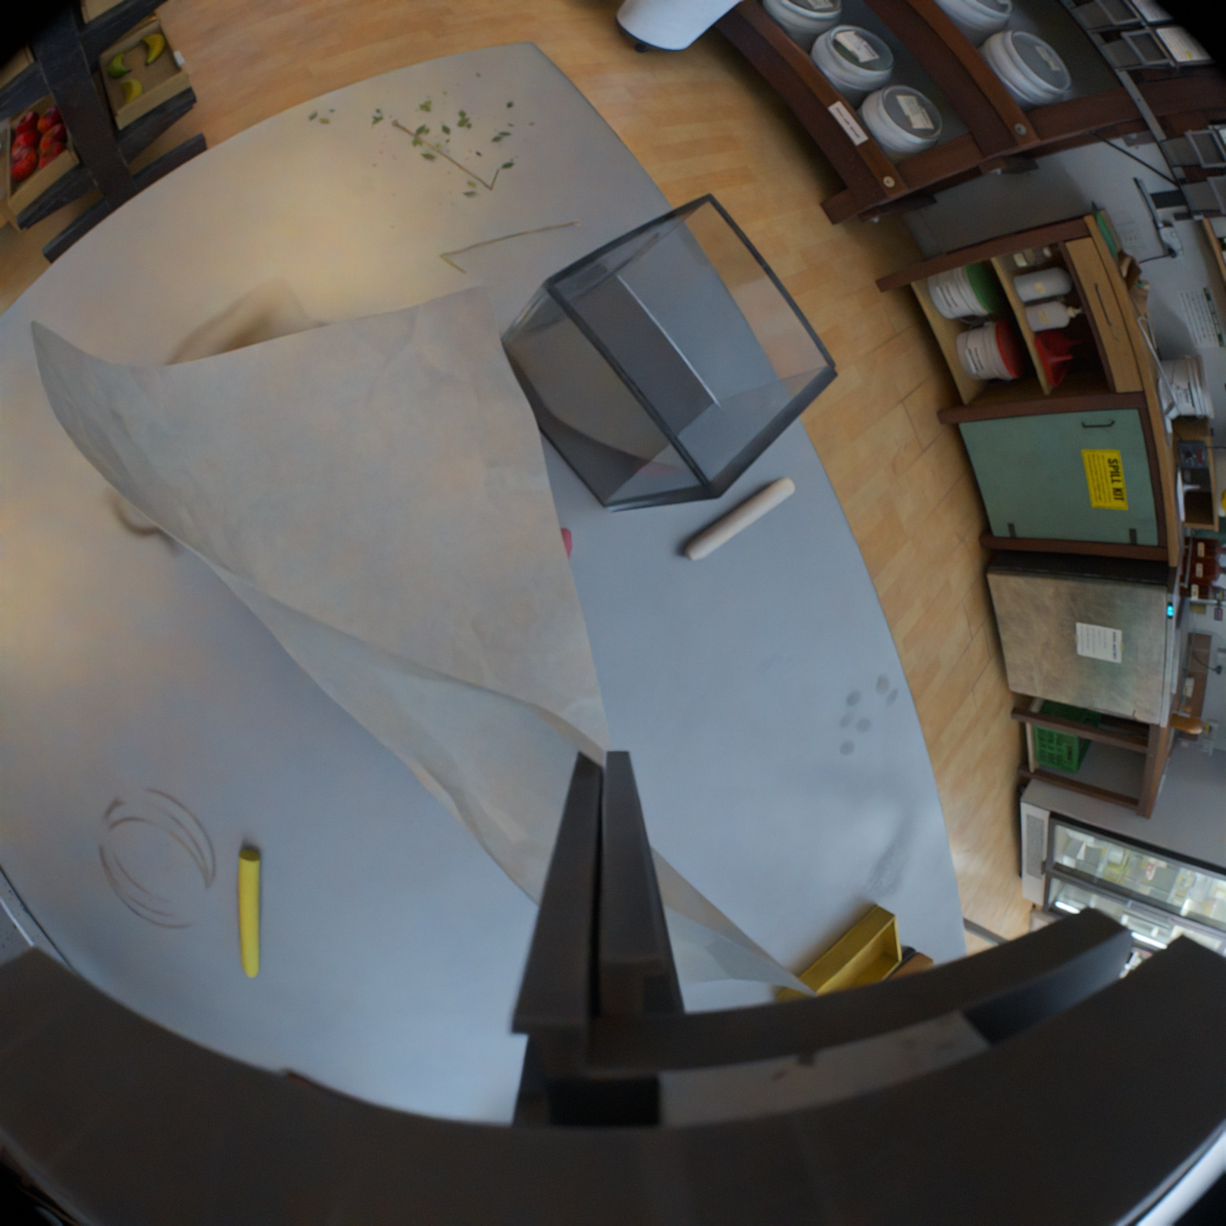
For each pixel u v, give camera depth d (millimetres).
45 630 131
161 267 132
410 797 205
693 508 244
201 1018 164
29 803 126
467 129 175
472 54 164
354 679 146
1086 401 1122
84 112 238
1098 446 1177
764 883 293
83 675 142
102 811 146
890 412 1561
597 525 226
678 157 1157
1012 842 2476
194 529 139
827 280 1408
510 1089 240
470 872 219
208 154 126
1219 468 899
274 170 144
